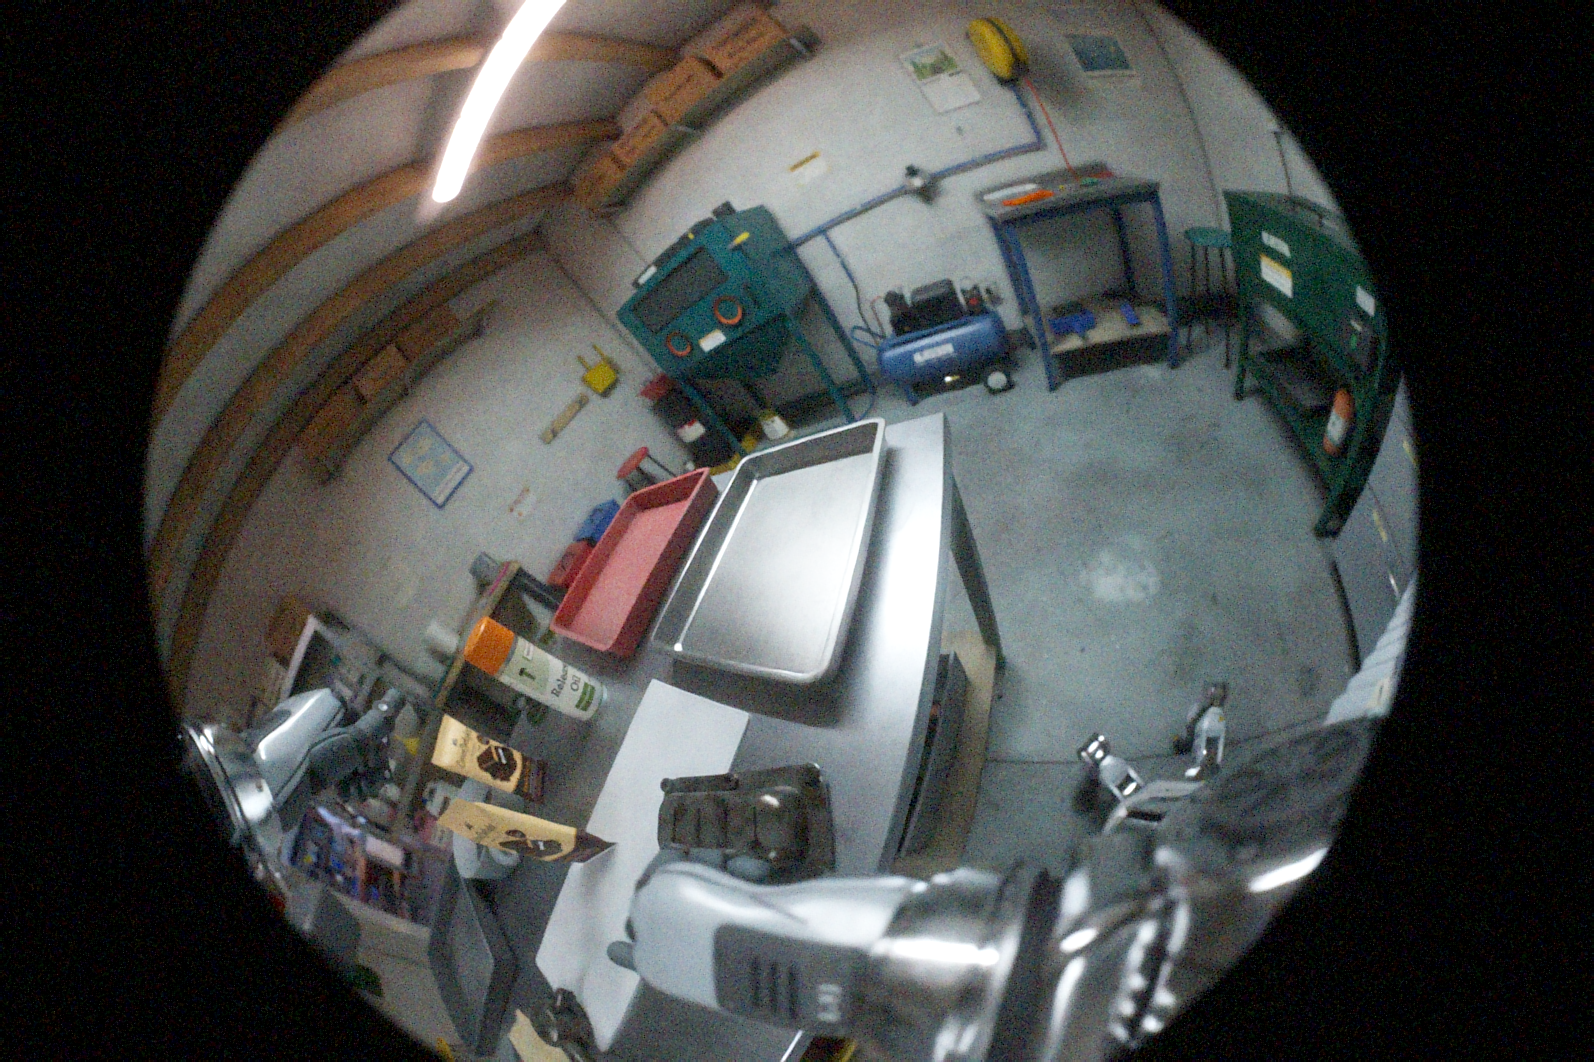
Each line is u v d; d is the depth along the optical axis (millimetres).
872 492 364
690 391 2194
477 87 332
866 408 2307
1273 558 436
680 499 718
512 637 371
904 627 289
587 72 703
